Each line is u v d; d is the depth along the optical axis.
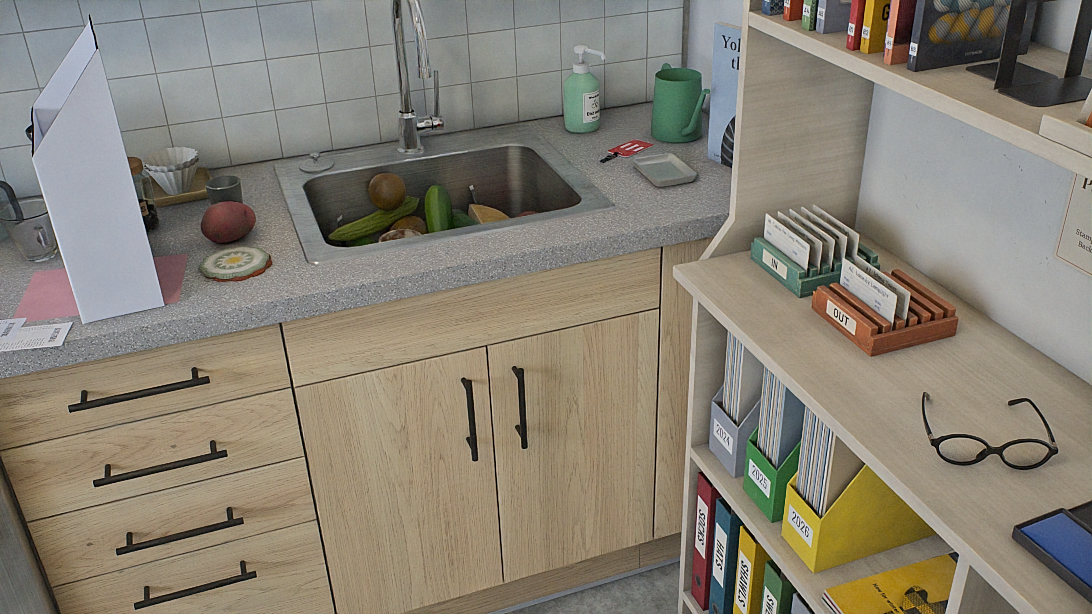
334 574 1.843
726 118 1.863
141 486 1.617
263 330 1.564
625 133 2.073
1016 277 1.409
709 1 2.092
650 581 2.205
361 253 1.622
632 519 2.049
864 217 1.715
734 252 1.680
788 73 1.552
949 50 1.205
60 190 1.363
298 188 1.868
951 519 1.107
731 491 1.746
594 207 1.753
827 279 1.542
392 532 1.844
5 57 1.754
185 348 1.532
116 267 1.442
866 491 1.523
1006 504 1.125
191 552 1.711
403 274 1.563
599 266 1.729
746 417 1.718
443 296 1.649
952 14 1.182
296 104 1.970
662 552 2.226
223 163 1.973
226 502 1.688
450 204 1.898
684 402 1.948
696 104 1.990
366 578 1.874
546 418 1.846
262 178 1.922
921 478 1.168
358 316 1.611
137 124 1.883
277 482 1.705
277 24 1.887
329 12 1.910
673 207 1.749
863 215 1.717
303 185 1.891
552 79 2.134
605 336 1.805
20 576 1.571
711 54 2.129
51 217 1.374
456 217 1.878
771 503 1.660
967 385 1.327
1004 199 1.401
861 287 1.445
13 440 1.504
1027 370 1.353
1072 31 1.237
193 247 1.669
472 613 2.107
